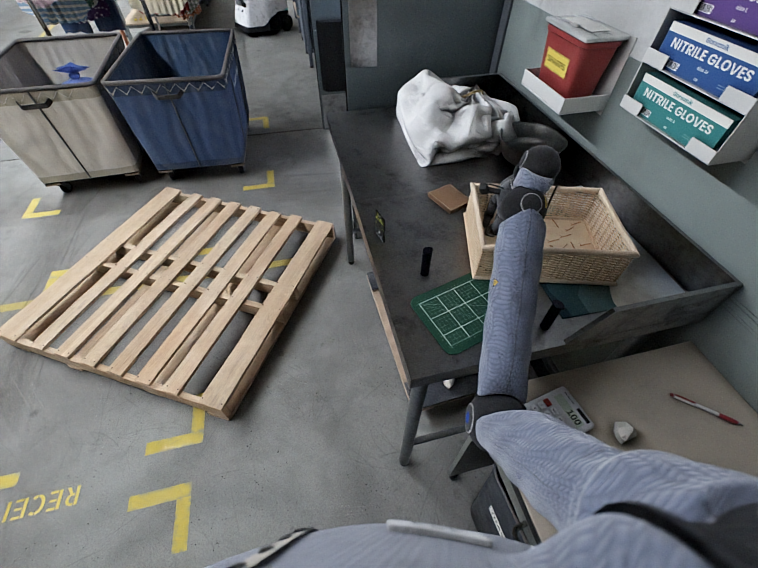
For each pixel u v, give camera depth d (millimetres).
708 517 215
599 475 295
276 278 2059
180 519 1311
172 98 2107
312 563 150
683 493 228
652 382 862
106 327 1806
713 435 784
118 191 2559
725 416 802
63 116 2103
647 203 981
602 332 809
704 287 872
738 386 851
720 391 849
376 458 1454
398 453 1467
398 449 1477
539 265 697
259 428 1523
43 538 1271
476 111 1228
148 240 2068
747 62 650
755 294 785
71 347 1621
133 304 1779
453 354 787
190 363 1578
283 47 4480
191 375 1550
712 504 220
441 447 1484
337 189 2610
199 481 1392
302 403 1595
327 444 1486
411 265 958
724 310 851
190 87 2118
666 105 803
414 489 1385
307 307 1931
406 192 1165
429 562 144
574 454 373
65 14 2764
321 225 2172
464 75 1638
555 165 708
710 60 706
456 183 1200
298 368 1702
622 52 987
